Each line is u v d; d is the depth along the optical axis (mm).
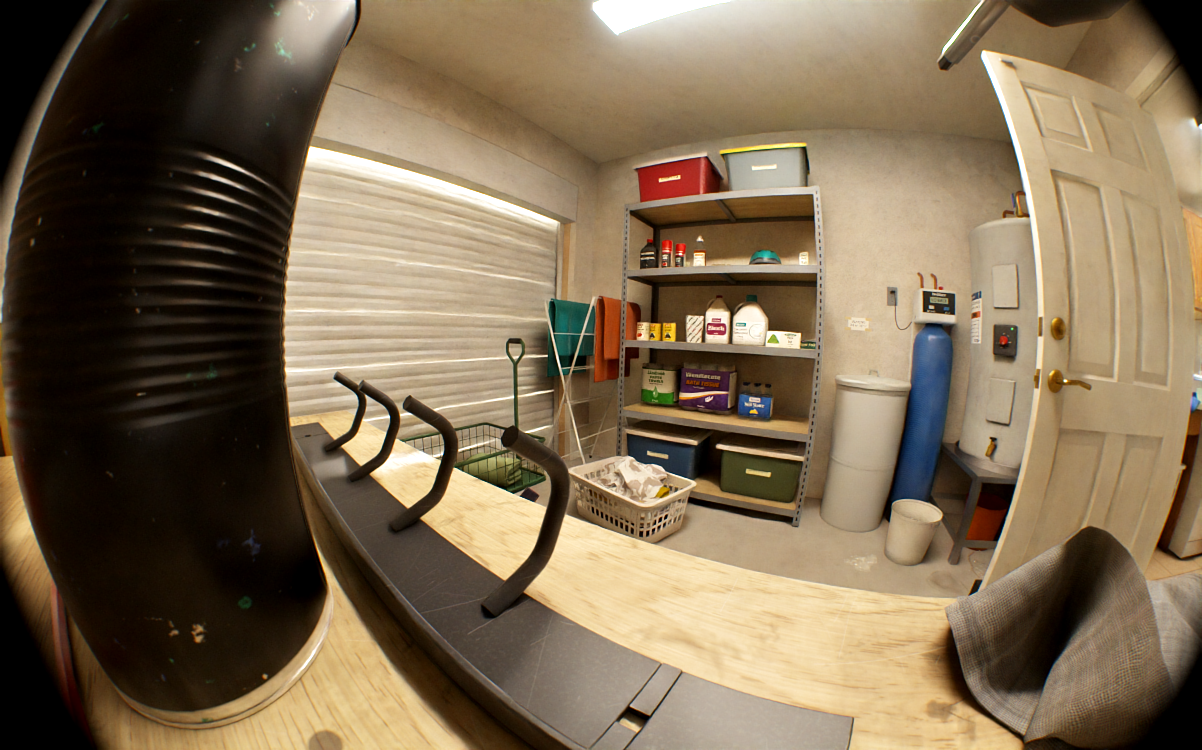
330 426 277
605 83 1628
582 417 2855
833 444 1725
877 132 1598
